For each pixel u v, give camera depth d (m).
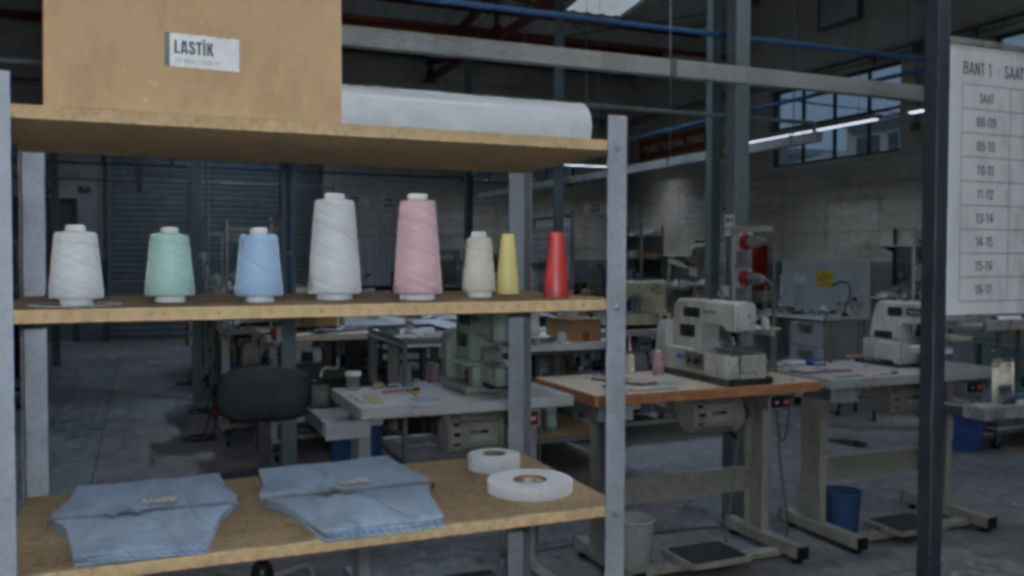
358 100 1.455
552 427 5.197
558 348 4.997
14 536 1.117
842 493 4.126
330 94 1.324
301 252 14.131
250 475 3.102
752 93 13.080
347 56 14.370
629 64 3.556
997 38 9.443
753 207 13.111
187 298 1.431
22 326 1.461
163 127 1.188
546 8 10.433
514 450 1.729
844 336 7.309
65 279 1.210
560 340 5.027
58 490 4.757
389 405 3.012
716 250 6.593
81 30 1.177
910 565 3.638
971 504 4.540
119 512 1.341
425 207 1.409
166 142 1.346
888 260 10.744
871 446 5.930
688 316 3.801
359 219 14.523
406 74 14.761
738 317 3.499
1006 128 2.159
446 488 1.558
